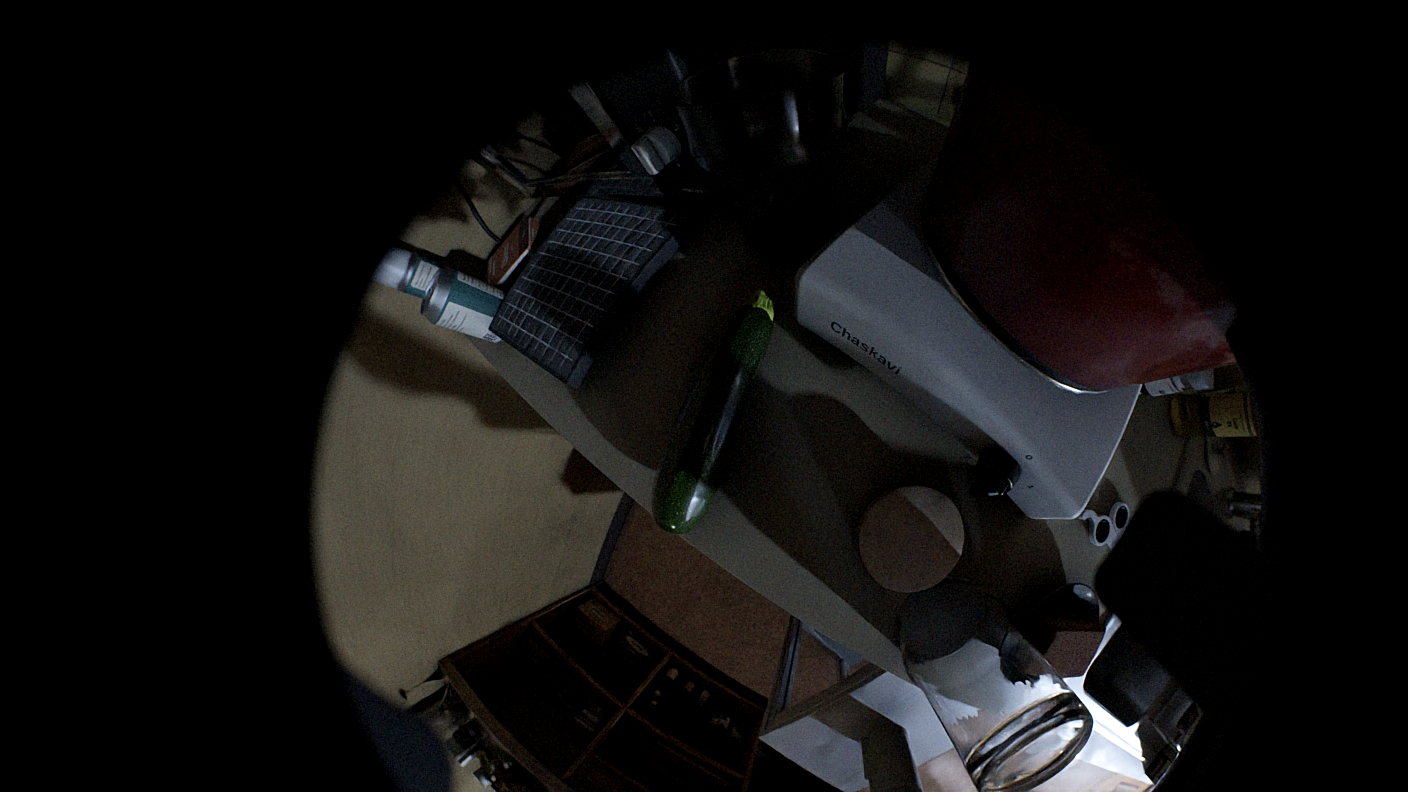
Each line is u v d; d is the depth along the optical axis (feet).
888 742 1.333
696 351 0.627
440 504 1.046
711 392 0.508
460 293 0.346
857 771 1.586
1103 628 0.502
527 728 2.123
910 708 1.441
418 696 0.933
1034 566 0.635
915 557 0.593
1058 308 0.224
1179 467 0.500
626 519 3.938
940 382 0.433
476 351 0.852
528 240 0.482
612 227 0.489
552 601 3.040
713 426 0.528
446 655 1.332
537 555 2.395
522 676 2.649
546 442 1.841
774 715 1.730
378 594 0.601
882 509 0.583
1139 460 0.533
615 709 2.641
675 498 0.533
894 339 0.417
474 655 1.689
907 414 0.610
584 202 0.456
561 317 0.535
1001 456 0.453
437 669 1.211
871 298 0.392
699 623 4.106
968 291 0.355
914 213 0.342
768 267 0.571
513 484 1.694
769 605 3.930
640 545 3.984
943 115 0.329
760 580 0.711
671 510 0.539
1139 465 0.536
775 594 0.713
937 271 0.367
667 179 0.367
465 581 1.474
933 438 0.613
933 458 0.621
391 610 0.715
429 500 0.944
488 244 0.503
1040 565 0.632
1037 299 0.239
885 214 0.350
